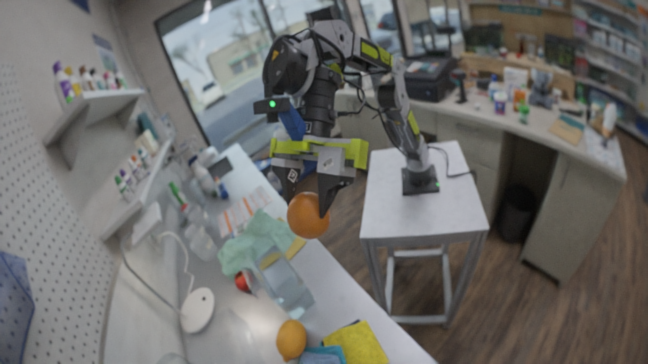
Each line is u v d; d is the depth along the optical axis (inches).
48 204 8.24
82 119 13.29
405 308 48.10
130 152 33.54
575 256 23.89
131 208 17.56
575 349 16.37
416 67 50.33
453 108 42.26
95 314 9.49
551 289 31.10
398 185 31.31
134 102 32.77
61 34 11.64
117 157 27.21
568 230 25.15
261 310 22.42
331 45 10.39
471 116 38.39
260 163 98.22
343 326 18.57
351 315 19.20
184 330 22.09
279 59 9.87
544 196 35.29
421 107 49.40
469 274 26.26
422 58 52.83
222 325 21.86
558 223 27.45
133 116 41.68
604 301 16.24
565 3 32.01
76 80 12.82
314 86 11.65
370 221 28.10
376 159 38.10
